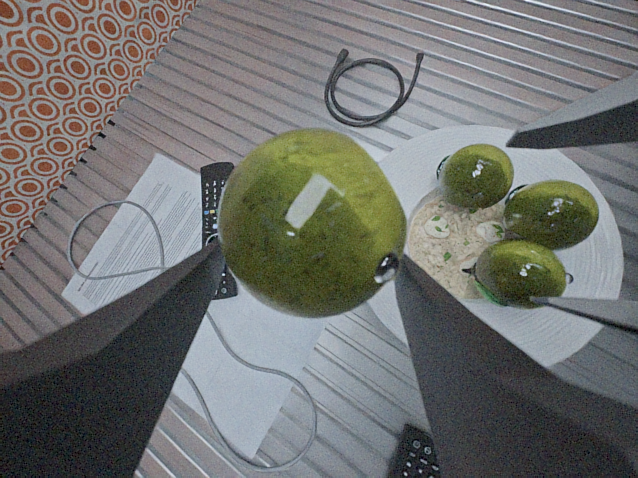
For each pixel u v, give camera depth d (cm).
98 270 40.3
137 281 38.8
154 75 47.7
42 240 43.3
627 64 34.7
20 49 33.7
